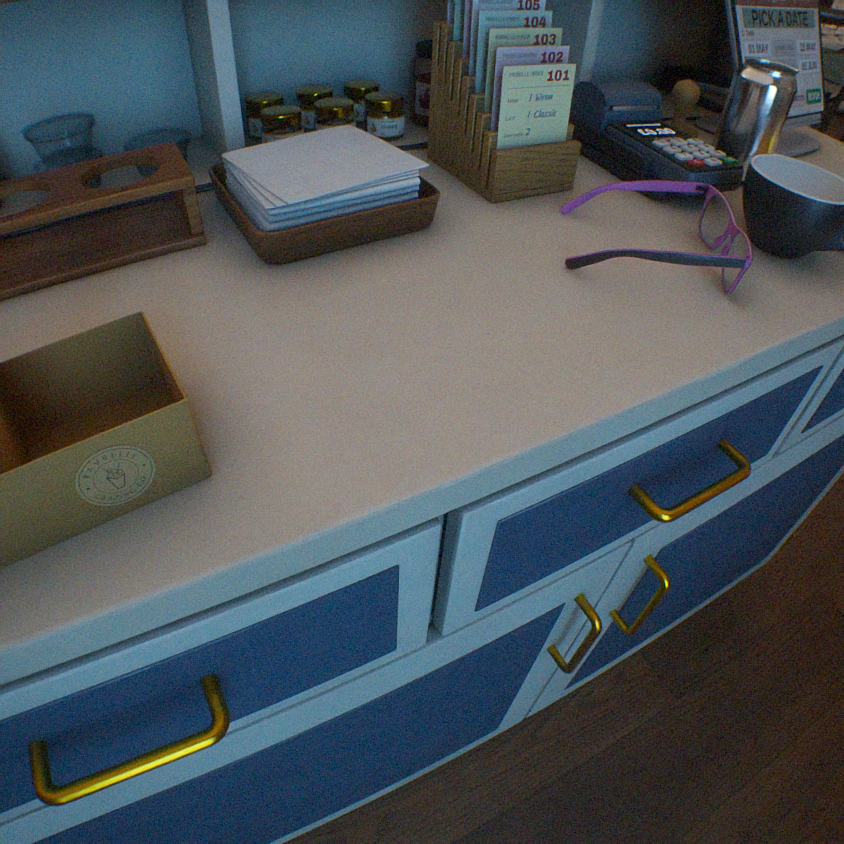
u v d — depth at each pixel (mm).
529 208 494
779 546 1049
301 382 330
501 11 431
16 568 240
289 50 586
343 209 420
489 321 376
